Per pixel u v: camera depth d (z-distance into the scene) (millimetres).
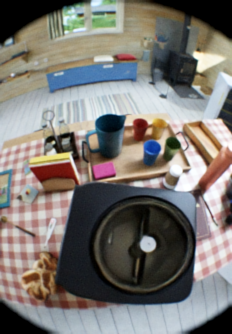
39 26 1427
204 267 480
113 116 658
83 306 406
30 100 2361
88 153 717
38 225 569
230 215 548
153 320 832
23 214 588
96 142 788
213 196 646
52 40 1796
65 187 640
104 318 853
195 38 2017
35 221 577
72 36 1835
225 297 851
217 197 643
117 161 730
